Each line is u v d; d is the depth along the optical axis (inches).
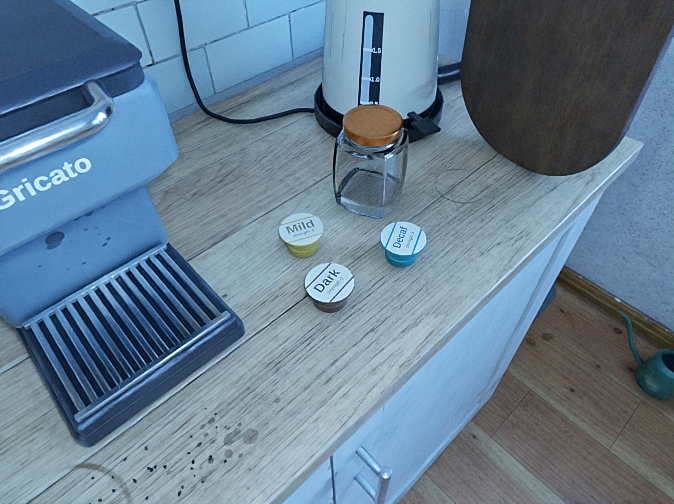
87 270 15.67
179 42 24.04
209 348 14.85
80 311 15.22
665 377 47.91
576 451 46.86
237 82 27.85
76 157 9.11
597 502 43.77
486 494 44.36
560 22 17.76
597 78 17.54
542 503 43.78
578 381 51.82
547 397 50.65
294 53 29.64
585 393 50.89
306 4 28.21
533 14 18.52
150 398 14.36
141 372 13.54
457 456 46.70
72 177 9.27
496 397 50.73
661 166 44.88
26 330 14.77
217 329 14.71
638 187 47.60
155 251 16.69
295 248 18.47
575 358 53.70
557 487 44.68
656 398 50.31
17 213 8.91
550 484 44.86
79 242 14.88
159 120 9.96
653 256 50.32
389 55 20.97
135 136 9.73
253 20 26.30
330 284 16.64
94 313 15.16
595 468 45.76
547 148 20.78
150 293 15.45
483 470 45.79
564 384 51.61
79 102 8.66
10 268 13.76
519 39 19.52
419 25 20.52
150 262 16.58
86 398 13.23
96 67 8.59
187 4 23.25
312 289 16.50
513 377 52.25
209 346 14.75
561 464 46.06
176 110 26.06
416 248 17.73
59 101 8.42
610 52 16.74
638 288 53.74
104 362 13.78
